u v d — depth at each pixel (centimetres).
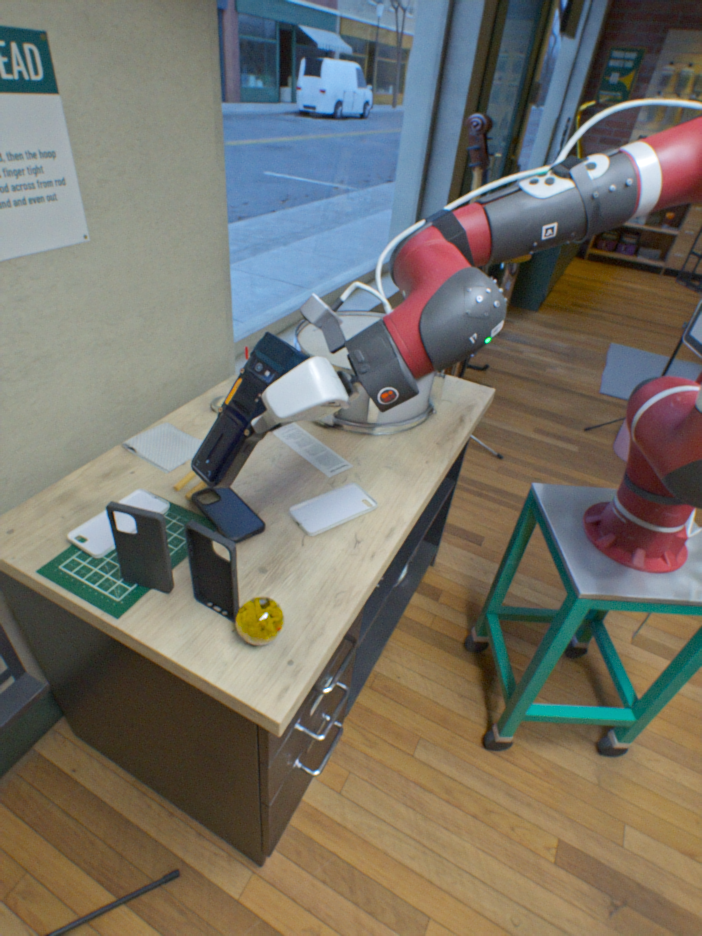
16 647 115.3
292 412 54.2
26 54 76.5
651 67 490.1
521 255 68.0
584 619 151.1
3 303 86.5
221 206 123.6
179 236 115.3
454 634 167.5
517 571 191.7
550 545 112.0
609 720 127.4
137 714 98.9
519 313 414.9
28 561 84.5
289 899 110.8
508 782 133.1
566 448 261.4
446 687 152.6
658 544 102.8
